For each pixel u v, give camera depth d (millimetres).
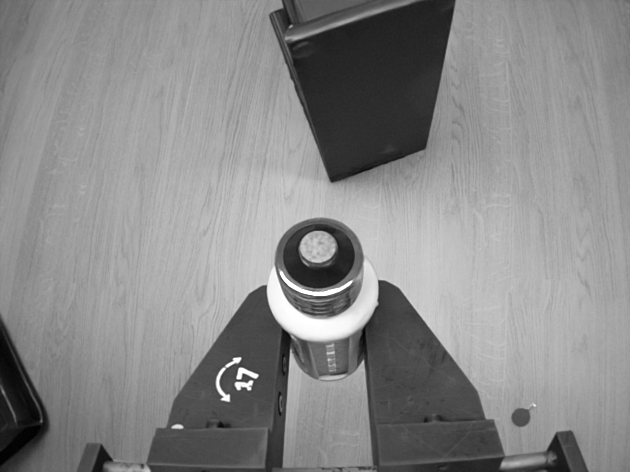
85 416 457
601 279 413
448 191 456
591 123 450
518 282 425
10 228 528
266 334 166
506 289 426
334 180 467
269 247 470
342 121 358
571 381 396
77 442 451
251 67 525
